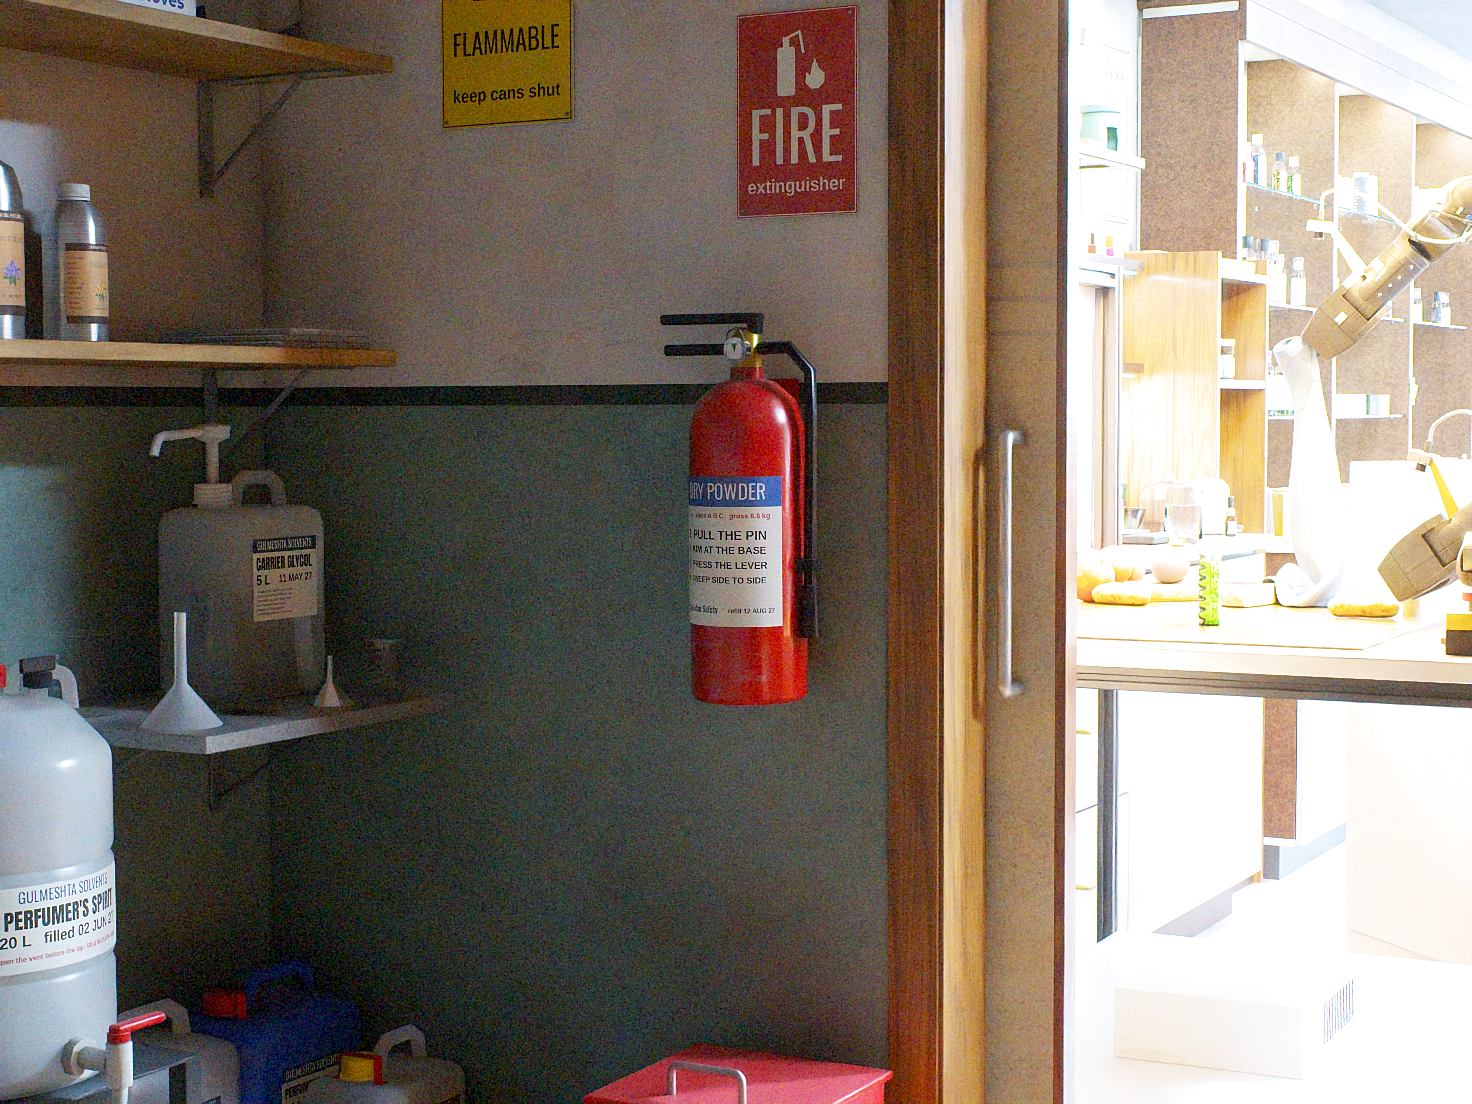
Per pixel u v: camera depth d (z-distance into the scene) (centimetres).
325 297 318.3
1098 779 443.9
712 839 293.7
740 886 292.1
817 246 282.4
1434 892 489.6
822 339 282.7
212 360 276.8
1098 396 440.1
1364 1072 350.8
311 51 290.7
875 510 280.5
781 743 288.3
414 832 315.8
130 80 300.7
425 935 315.8
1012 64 284.5
